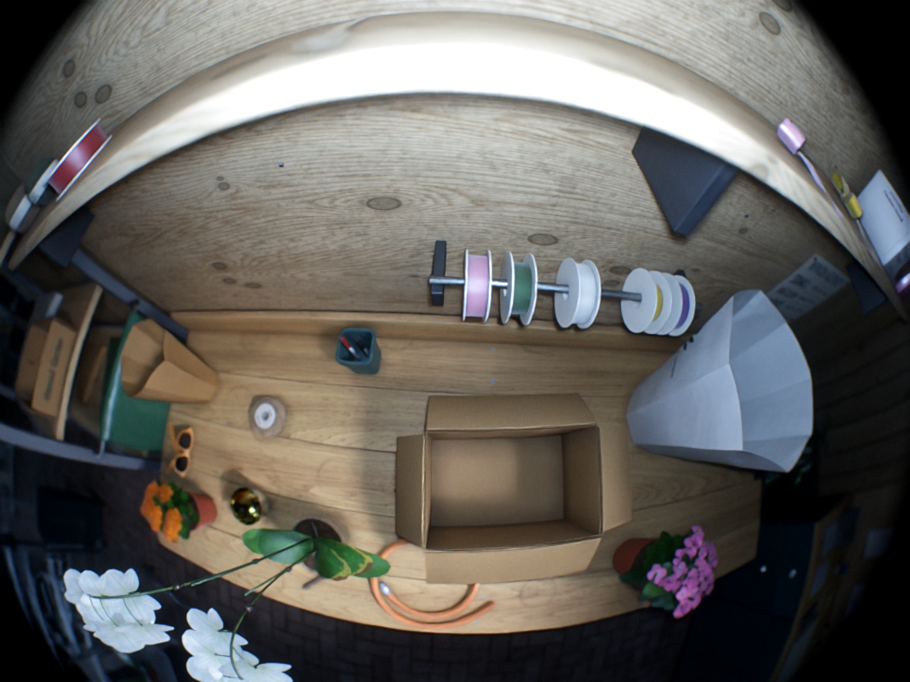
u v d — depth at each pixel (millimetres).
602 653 954
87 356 707
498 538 454
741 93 116
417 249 444
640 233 351
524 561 400
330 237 420
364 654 1032
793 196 81
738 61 88
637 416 581
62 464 1271
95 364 696
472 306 366
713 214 277
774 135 94
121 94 119
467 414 502
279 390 686
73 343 381
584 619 459
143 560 1102
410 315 640
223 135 230
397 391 682
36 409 238
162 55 108
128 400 506
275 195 333
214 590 1113
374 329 682
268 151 266
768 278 350
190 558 503
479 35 89
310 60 82
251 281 537
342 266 491
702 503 534
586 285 343
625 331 615
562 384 677
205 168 268
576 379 680
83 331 405
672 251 368
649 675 794
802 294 348
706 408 344
